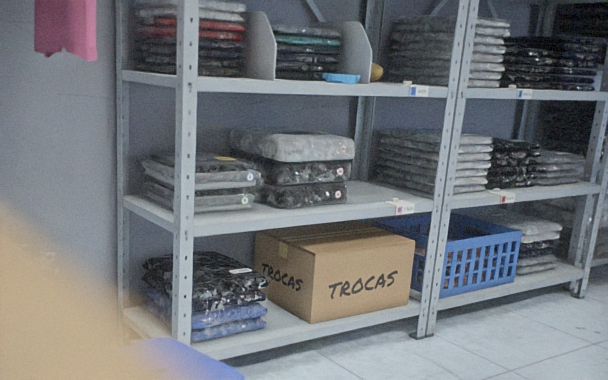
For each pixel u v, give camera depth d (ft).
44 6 4.870
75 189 6.231
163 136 6.589
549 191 8.035
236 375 4.129
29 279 0.509
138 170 6.533
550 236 8.726
